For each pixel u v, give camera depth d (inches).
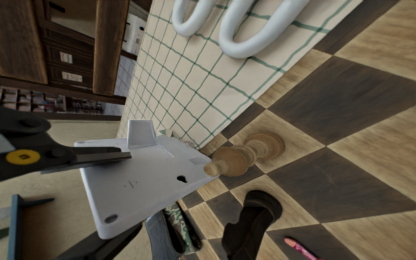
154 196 2.87
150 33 7.38
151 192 2.95
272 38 3.02
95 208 2.31
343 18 2.62
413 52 2.17
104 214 2.25
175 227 6.92
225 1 4.19
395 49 2.28
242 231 2.82
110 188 2.79
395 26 2.25
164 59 6.77
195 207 6.62
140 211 2.47
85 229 33.51
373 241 2.72
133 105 10.29
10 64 10.71
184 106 6.18
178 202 7.65
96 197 2.52
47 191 35.88
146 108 8.82
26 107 173.52
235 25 3.64
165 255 6.35
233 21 3.53
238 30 4.03
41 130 2.03
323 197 3.18
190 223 7.09
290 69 3.31
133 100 10.17
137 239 36.72
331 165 3.01
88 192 2.66
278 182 3.82
